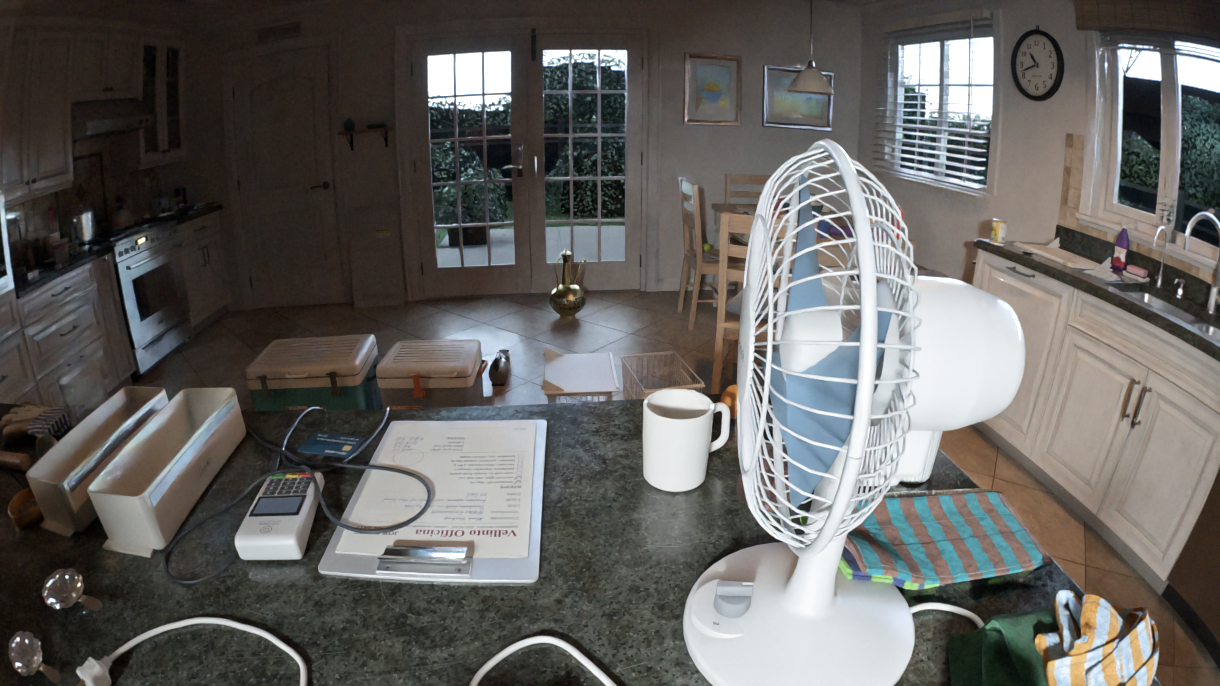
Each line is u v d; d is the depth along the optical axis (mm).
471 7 3733
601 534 587
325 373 2266
